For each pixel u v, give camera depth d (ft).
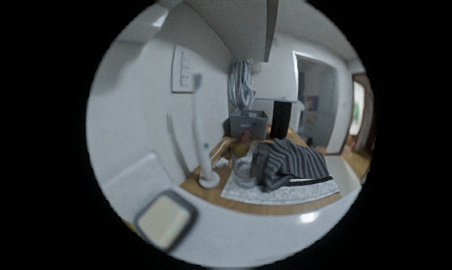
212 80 0.925
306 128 6.669
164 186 0.315
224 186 0.547
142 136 0.275
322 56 1.740
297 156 0.708
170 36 0.251
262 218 0.215
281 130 1.168
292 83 3.197
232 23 0.520
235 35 0.783
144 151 0.280
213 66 0.883
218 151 1.012
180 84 0.484
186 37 0.374
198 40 0.507
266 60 1.572
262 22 0.439
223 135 1.477
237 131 1.338
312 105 5.302
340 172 1.428
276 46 2.676
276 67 3.207
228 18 0.428
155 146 0.365
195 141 0.429
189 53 0.465
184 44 0.396
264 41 0.851
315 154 0.672
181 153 0.584
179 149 0.564
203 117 0.860
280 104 1.082
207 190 0.499
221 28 0.615
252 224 0.192
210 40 0.669
